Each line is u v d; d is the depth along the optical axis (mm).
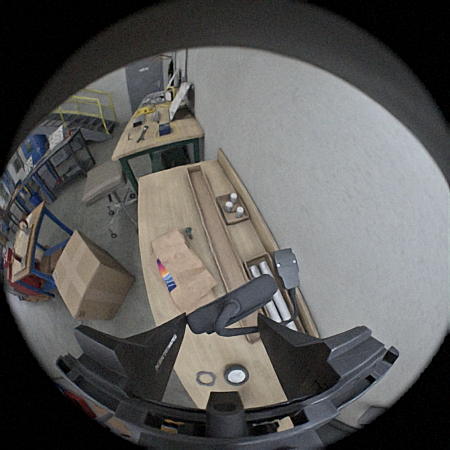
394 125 57
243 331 84
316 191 213
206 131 714
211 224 453
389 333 88
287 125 214
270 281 104
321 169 188
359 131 105
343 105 104
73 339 541
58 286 465
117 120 2647
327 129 147
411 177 63
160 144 700
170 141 713
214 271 386
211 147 711
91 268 621
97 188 768
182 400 576
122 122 2804
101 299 699
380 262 124
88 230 1231
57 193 1407
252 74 216
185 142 790
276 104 211
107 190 829
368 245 141
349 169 143
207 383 224
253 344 271
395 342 69
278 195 318
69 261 589
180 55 835
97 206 1411
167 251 366
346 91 87
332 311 222
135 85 2026
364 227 144
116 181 839
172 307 322
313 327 276
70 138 911
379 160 97
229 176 544
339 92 97
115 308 881
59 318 576
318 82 113
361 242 152
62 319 595
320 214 219
